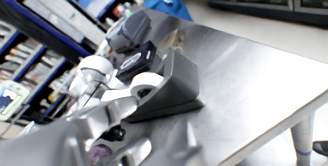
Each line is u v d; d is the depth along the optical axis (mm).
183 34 277
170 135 89
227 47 193
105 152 204
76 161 58
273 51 145
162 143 171
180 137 83
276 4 1063
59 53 2173
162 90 146
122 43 457
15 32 1904
